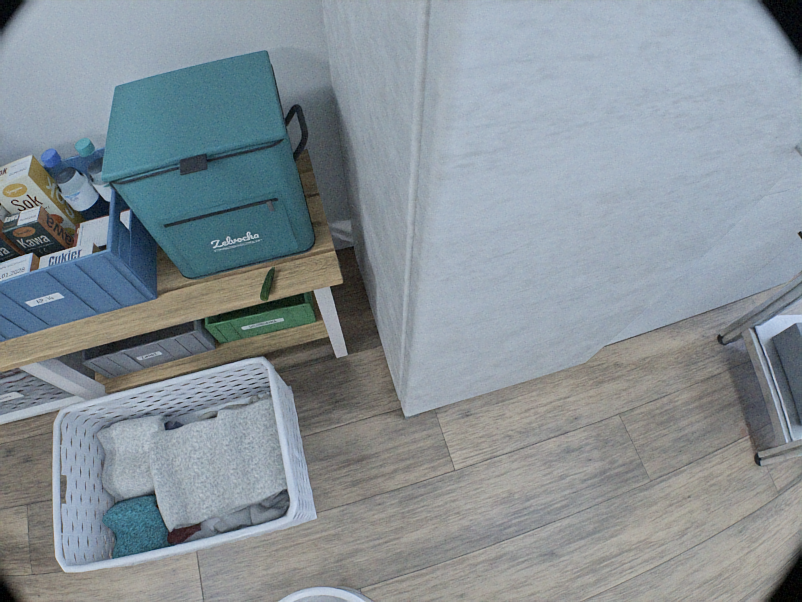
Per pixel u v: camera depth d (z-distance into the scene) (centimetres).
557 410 115.1
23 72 64.0
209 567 96.5
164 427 103.5
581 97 29.6
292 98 88.6
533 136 32.0
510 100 28.2
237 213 69.8
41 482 104.3
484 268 48.9
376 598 93.9
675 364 121.0
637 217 48.8
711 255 75.0
